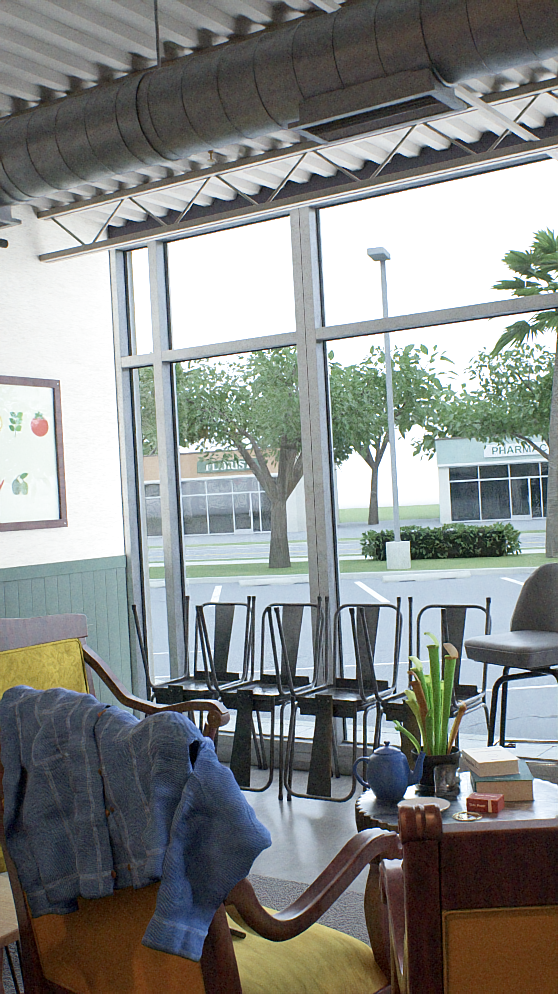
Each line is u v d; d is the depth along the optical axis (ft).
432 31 8.573
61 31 11.999
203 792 6.388
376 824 10.182
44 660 13.505
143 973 7.262
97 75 13.214
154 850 6.244
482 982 5.510
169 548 20.012
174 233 17.629
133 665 20.573
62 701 7.109
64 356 19.498
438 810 5.361
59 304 19.449
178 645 20.028
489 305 16.499
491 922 5.447
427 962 5.470
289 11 11.967
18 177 11.249
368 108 9.011
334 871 7.511
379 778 10.742
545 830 5.330
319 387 18.214
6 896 9.359
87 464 19.865
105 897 7.367
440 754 11.213
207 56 9.874
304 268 18.254
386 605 17.531
